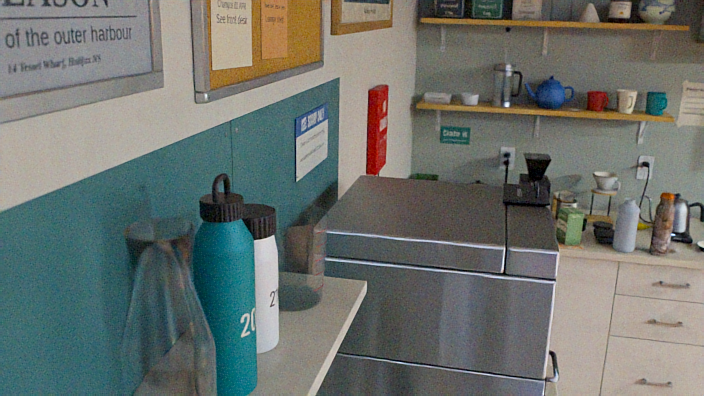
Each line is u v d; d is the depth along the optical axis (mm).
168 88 840
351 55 1848
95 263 710
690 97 3022
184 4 863
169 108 847
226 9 964
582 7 3022
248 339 767
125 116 748
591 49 3062
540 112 2997
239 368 767
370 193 1571
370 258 1309
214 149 989
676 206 2861
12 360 595
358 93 1982
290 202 1389
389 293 1319
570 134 3187
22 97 566
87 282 698
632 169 3166
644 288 2695
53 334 649
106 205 722
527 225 1364
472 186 1655
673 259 2619
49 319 641
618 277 2707
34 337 622
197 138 929
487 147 3293
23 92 572
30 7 572
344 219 1374
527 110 3007
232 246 725
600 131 3152
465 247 1258
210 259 723
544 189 1617
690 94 3019
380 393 1387
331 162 1713
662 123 3081
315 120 1516
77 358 692
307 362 866
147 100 792
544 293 1248
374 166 2185
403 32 2773
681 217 2858
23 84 571
